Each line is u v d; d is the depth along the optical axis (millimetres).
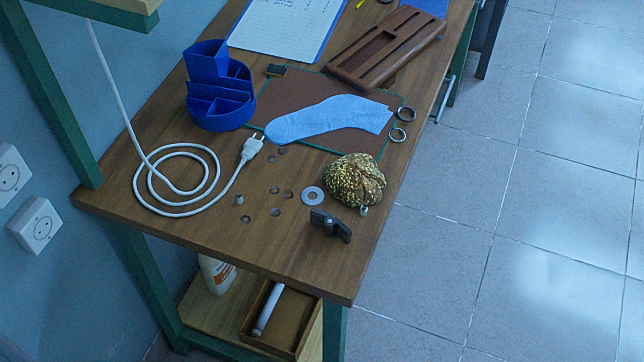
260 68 1312
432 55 1334
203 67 1178
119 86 1158
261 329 1584
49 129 1008
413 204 2090
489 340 1785
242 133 1196
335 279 996
